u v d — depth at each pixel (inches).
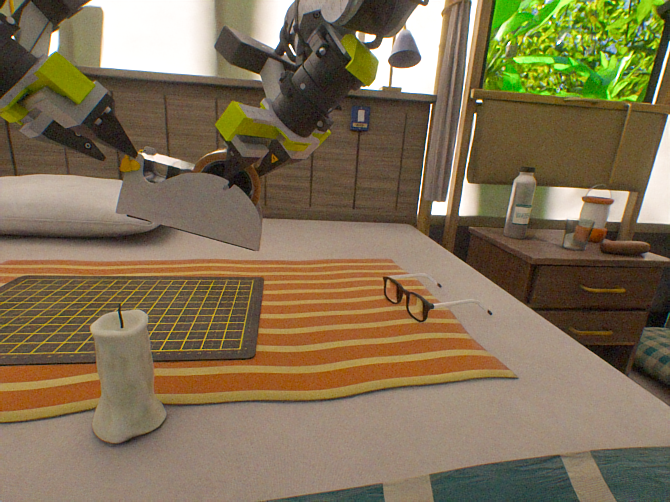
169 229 43.57
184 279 28.44
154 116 49.11
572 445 14.61
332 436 14.35
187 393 16.01
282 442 13.92
